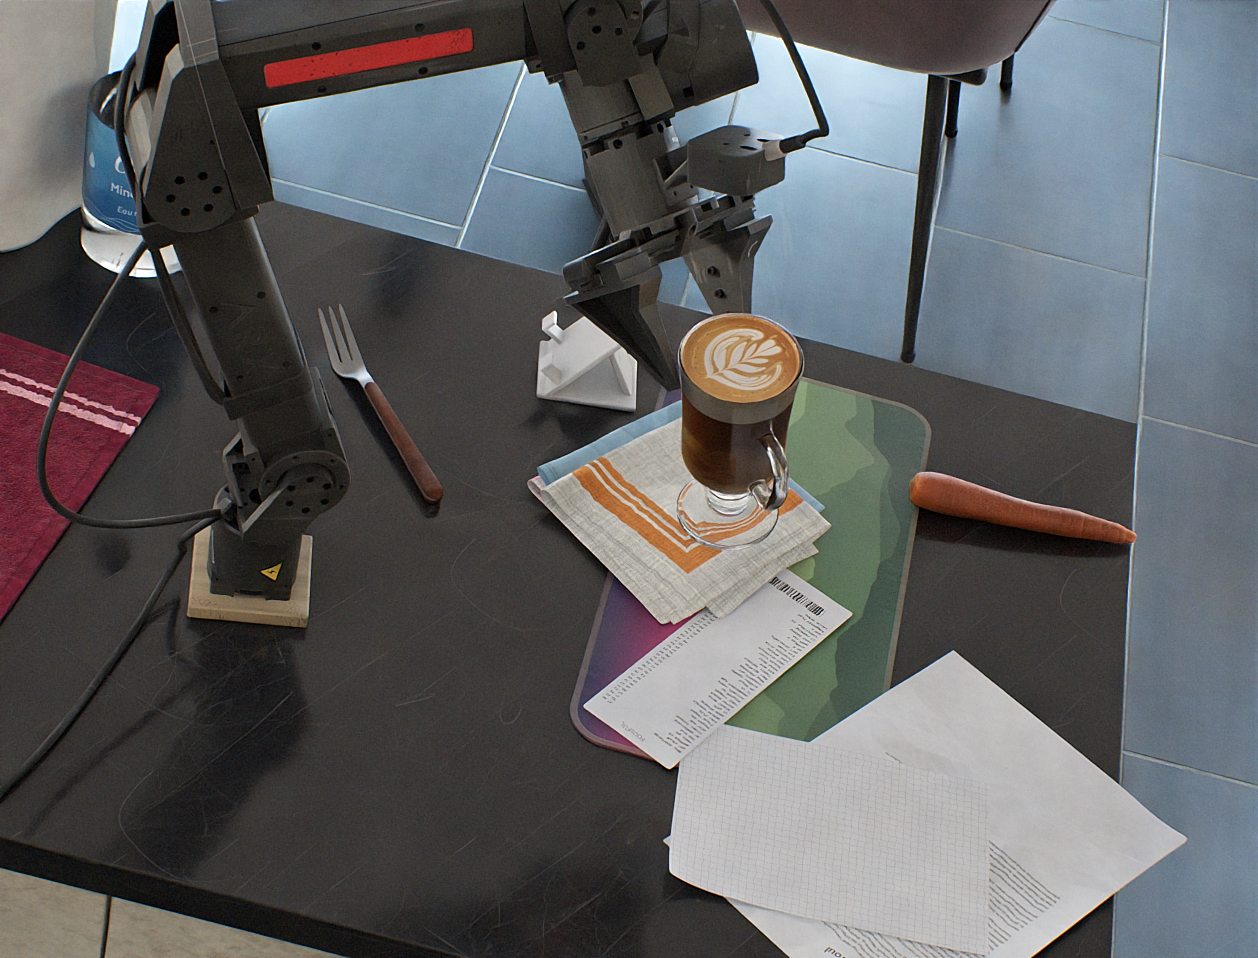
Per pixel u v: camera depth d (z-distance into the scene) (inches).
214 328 68.82
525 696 75.13
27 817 69.25
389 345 84.75
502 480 81.23
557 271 147.07
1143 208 160.80
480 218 149.22
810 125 161.10
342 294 86.12
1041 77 169.05
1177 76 171.73
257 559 74.24
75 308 83.43
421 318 85.95
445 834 71.15
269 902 68.63
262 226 87.86
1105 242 157.71
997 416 87.42
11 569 75.00
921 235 143.44
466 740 73.60
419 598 77.12
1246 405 149.03
